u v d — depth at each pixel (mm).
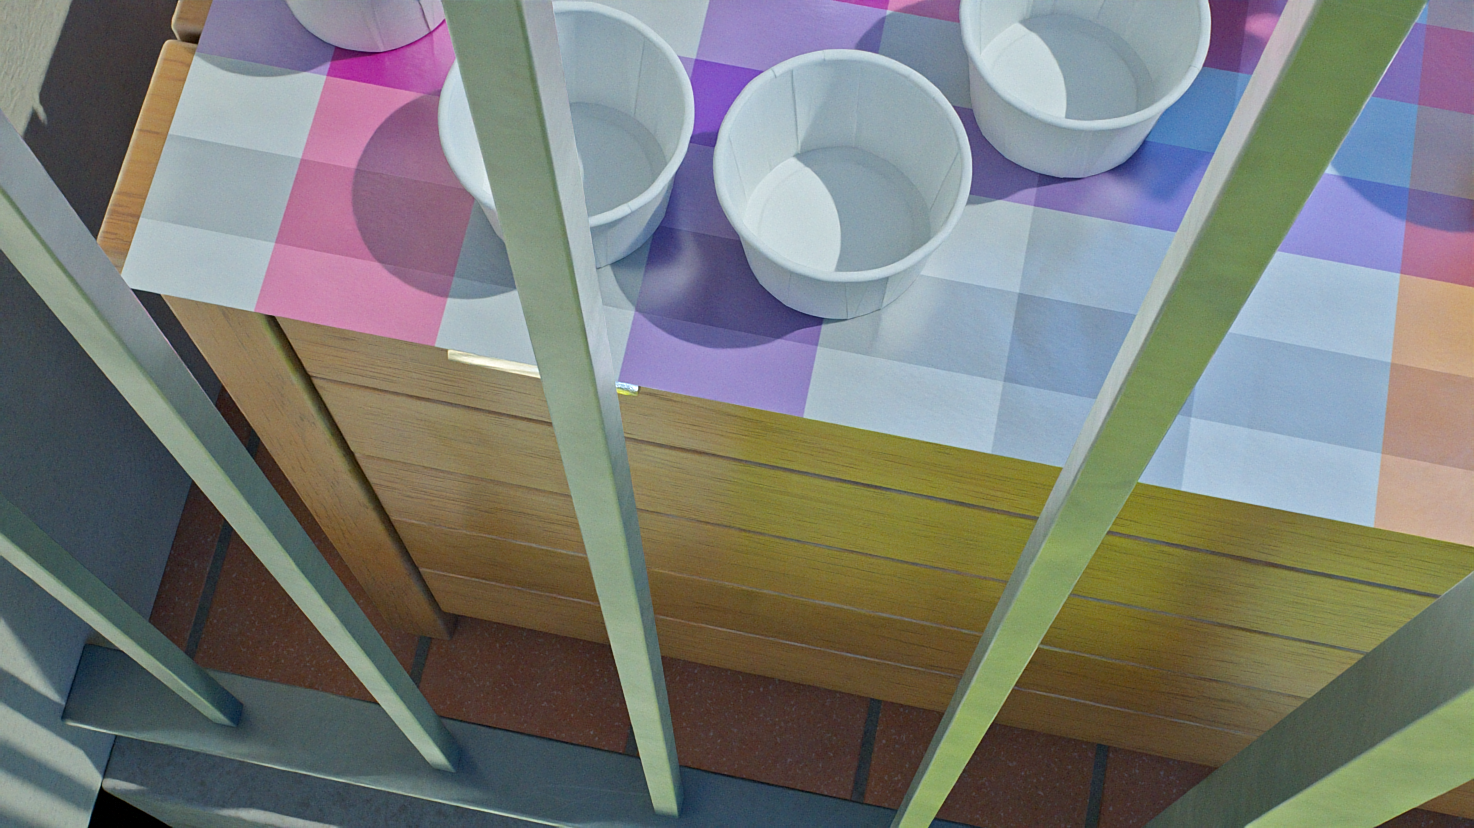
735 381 600
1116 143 598
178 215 618
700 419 673
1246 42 638
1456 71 634
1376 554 662
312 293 609
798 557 806
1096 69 633
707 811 975
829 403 598
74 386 930
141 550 1059
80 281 421
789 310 607
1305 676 817
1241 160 273
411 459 787
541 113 303
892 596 832
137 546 1052
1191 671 846
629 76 610
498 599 984
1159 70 625
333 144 626
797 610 885
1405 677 509
